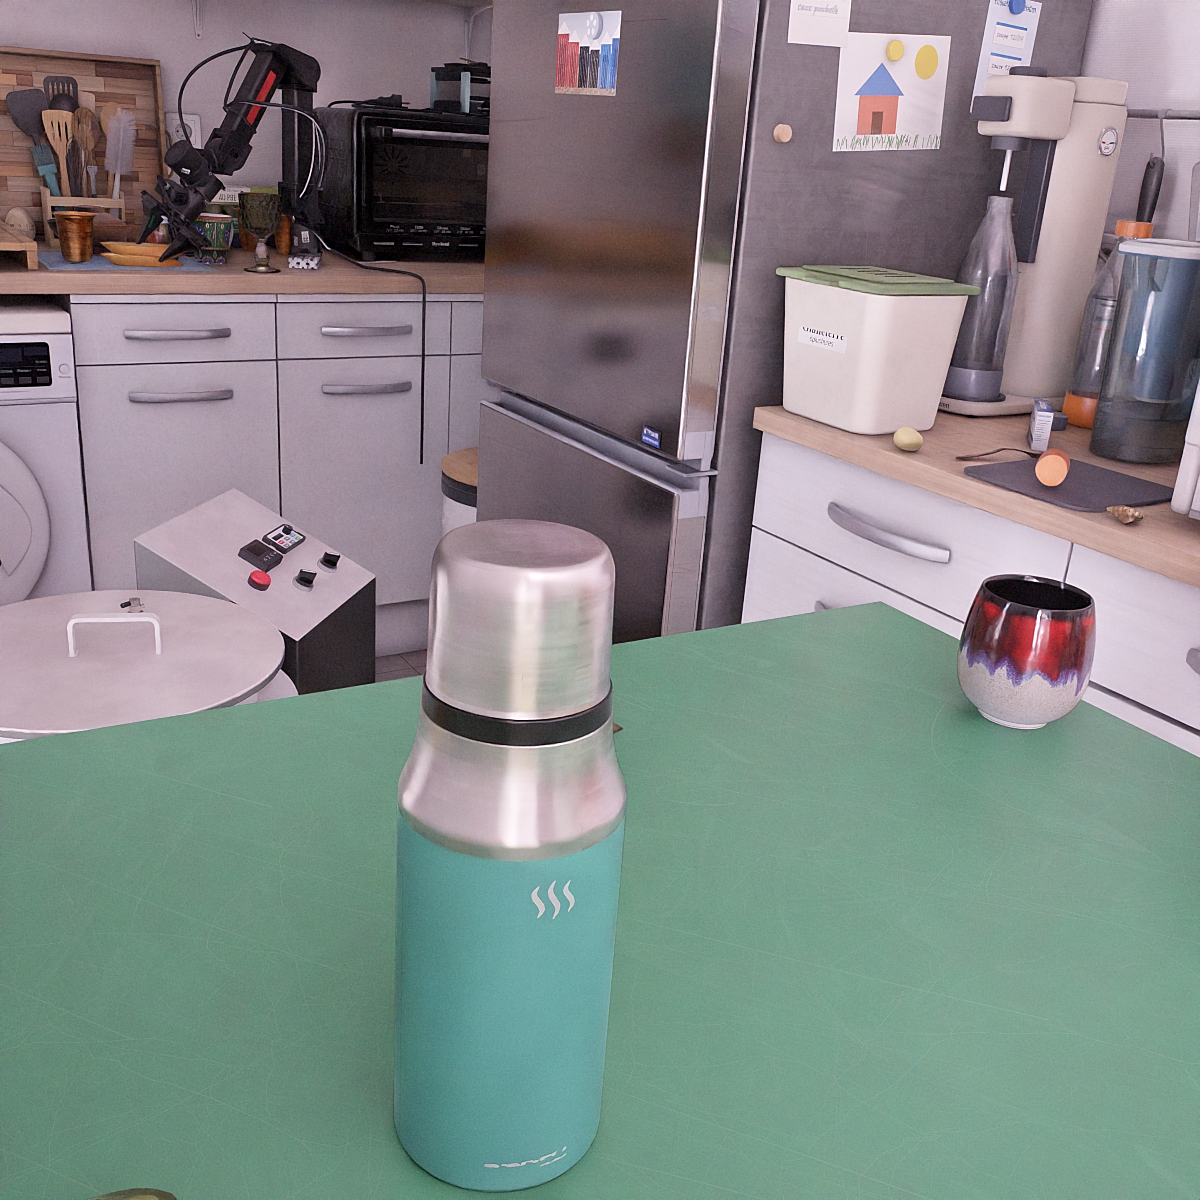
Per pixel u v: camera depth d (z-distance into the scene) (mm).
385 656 3025
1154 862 680
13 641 1403
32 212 2775
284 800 678
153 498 2553
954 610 1410
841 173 1617
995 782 755
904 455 1431
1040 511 1268
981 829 701
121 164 2705
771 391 1680
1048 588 848
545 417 2010
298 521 2736
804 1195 446
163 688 1316
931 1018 543
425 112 2912
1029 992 565
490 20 3208
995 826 705
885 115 1622
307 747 737
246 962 547
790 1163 459
